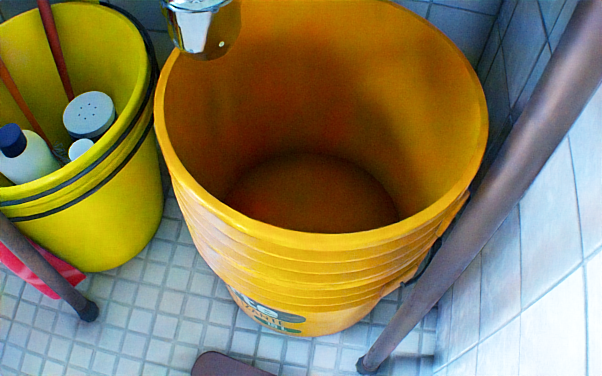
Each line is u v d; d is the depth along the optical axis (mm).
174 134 472
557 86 180
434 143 563
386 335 502
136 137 542
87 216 567
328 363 680
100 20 616
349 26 558
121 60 654
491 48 633
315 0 534
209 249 495
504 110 553
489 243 541
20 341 670
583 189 334
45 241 595
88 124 621
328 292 475
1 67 603
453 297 648
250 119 655
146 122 565
